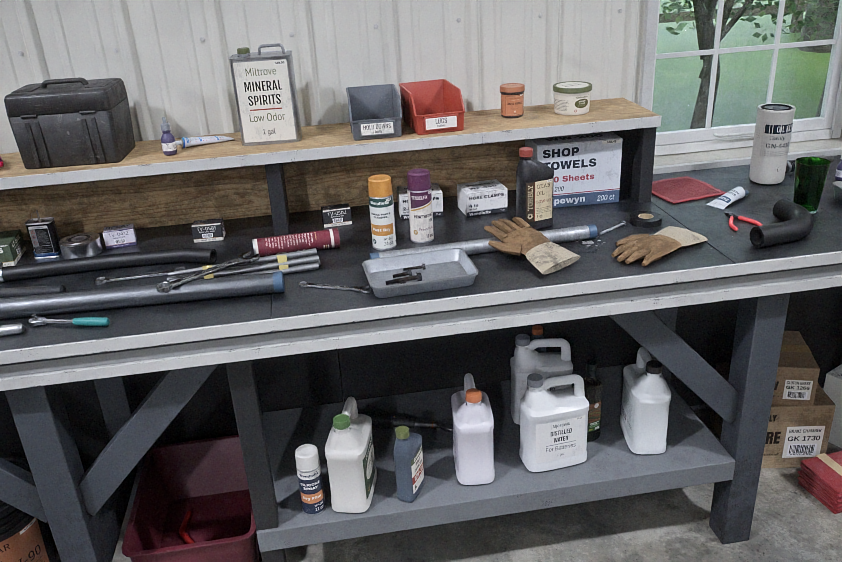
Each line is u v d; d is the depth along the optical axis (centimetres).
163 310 184.2
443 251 199.5
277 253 209.6
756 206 225.5
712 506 242.0
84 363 175.8
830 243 198.0
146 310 184.8
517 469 226.2
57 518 197.0
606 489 220.9
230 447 268.1
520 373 236.8
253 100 210.7
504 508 218.0
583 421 220.2
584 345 281.6
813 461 258.1
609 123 219.3
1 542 221.6
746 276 193.7
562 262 190.9
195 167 206.5
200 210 239.0
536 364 237.1
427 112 235.4
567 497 219.9
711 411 294.3
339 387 273.0
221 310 182.4
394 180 244.6
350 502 211.0
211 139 219.4
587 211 229.6
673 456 227.6
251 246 219.1
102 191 232.0
